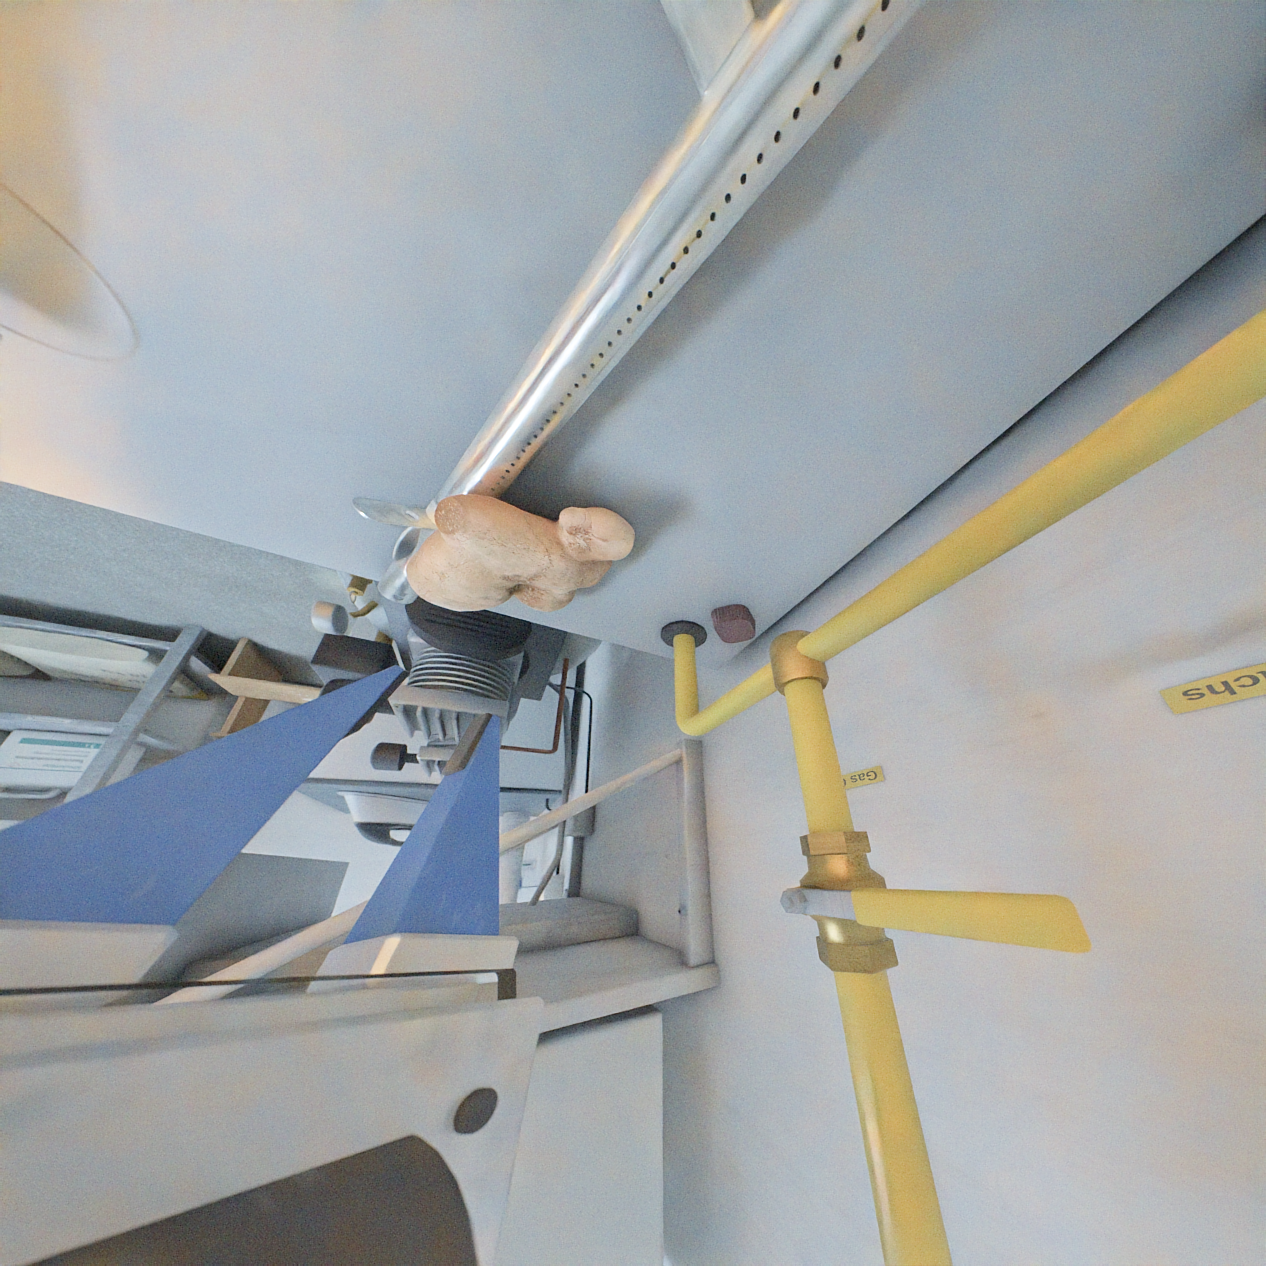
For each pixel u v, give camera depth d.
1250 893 0.114
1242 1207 0.107
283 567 1.105
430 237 0.114
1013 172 0.108
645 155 0.102
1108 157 0.106
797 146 0.087
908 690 0.224
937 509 0.228
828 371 0.150
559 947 0.448
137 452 0.165
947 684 0.205
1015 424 0.197
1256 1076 0.109
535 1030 0.069
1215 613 0.129
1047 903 0.070
